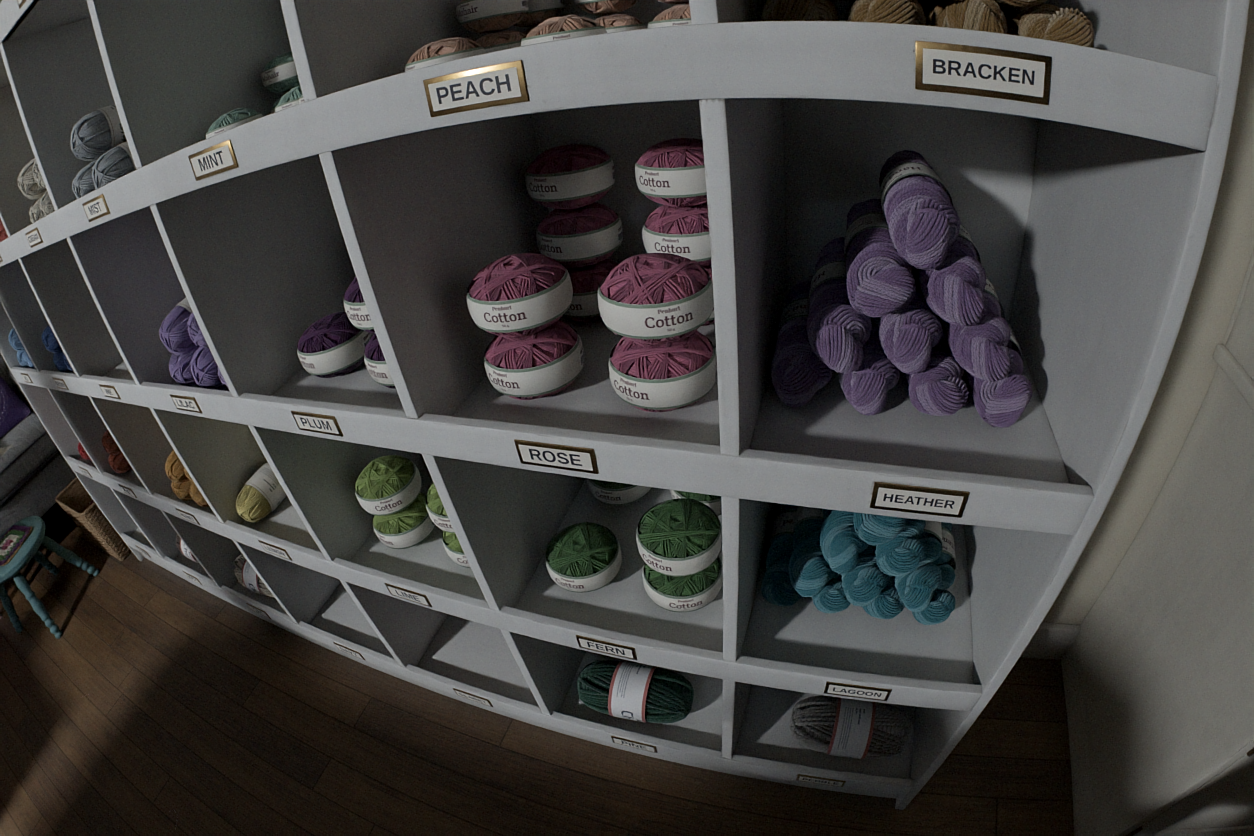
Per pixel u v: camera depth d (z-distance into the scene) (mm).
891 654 671
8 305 878
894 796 850
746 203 407
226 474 970
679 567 689
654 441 506
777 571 738
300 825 901
